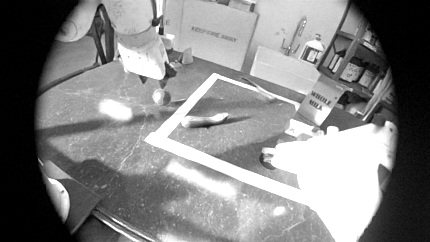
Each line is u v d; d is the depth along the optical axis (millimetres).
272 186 426
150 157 414
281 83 1079
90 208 264
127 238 266
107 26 1629
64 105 479
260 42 1487
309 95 455
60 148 362
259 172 454
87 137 411
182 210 331
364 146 146
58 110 455
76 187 284
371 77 1186
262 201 386
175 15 1122
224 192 385
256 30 1436
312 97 451
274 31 1400
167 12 1121
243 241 307
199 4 1042
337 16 1178
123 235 268
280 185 434
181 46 1248
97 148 394
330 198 136
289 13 1283
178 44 1242
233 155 483
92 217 274
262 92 850
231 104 710
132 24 240
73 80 596
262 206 376
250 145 533
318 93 442
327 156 152
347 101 1398
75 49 2622
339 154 148
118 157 391
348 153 144
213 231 312
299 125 347
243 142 536
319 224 362
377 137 151
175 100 639
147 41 286
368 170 131
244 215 351
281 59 1416
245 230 325
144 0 222
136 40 271
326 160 148
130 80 683
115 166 370
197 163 433
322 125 751
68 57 2334
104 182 334
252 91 862
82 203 266
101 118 477
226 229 320
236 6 1036
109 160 378
